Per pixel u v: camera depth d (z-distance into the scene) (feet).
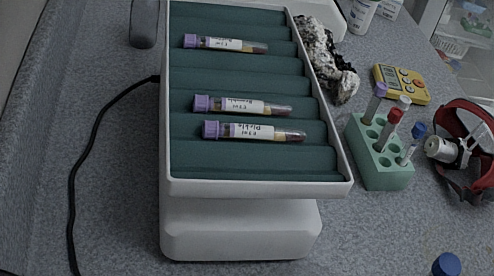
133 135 1.674
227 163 1.173
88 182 1.484
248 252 1.308
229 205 1.292
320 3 2.161
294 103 1.368
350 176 1.162
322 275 1.398
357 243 1.511
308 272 1.398
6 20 1.155
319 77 2.030
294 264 1.411
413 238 1.566
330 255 1.458
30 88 1.288
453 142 1.849
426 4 3.404
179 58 1.436
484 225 1.670
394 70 2.240
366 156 1.708
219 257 1.309
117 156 1.589
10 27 1.205
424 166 1.855
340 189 1.150
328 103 2.029
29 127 1.280
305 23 2.016
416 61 2.481
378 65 2.245
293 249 1.329
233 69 1.468
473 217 1.692
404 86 2.158
